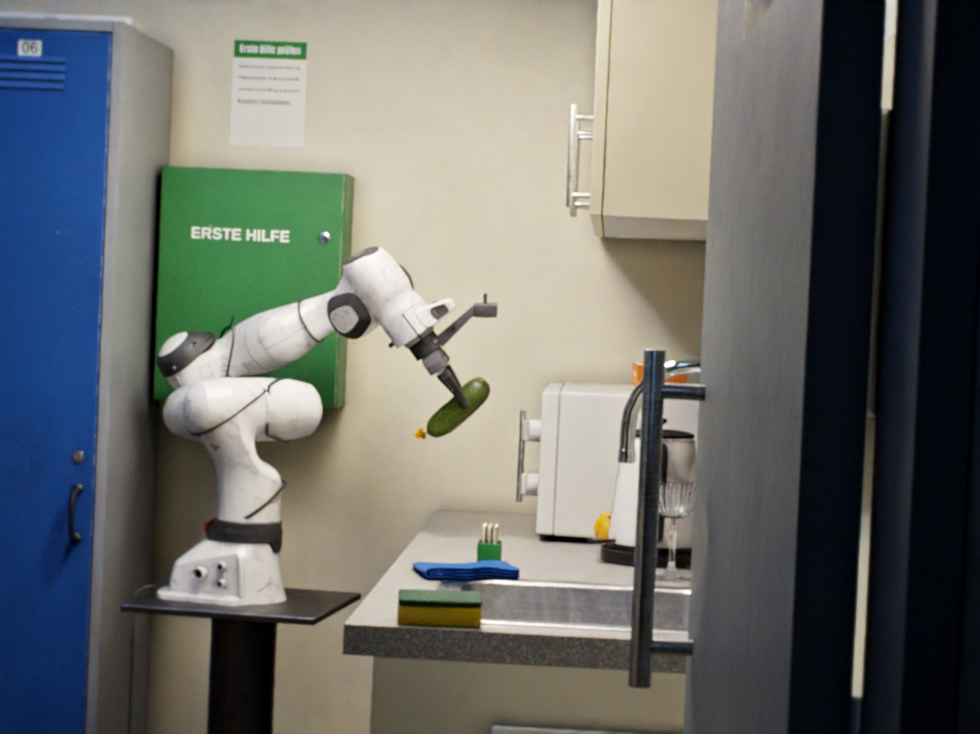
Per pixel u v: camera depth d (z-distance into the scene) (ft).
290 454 14.379
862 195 4.420
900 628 3.911
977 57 3.824
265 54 14.306
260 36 14.306
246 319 13.876
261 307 13.868
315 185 13.824
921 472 3.852
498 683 9.249
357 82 14.278
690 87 10.494
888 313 4.283
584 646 9.223
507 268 14.256
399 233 14.292
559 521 12.699
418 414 14.320
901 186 4.176
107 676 13.231
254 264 13.862
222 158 14.346
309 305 13.219
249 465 12.320
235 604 12.242
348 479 14.361
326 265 13.835
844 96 4.414
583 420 12.672
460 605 9.302
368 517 14.361
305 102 14.301
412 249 14.290
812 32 4.556
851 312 4.428
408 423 14.326
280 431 12.454
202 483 14.420
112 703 13.403
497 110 14.229
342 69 14.281
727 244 6.356
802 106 4.673
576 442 12.679
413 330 12.451
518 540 12.740
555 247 14.234
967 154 3.830
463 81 14.236
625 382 14.233
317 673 14.413
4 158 12.928
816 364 4.433
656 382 6.911
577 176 12.869
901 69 4.256
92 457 12.951
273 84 14.309
